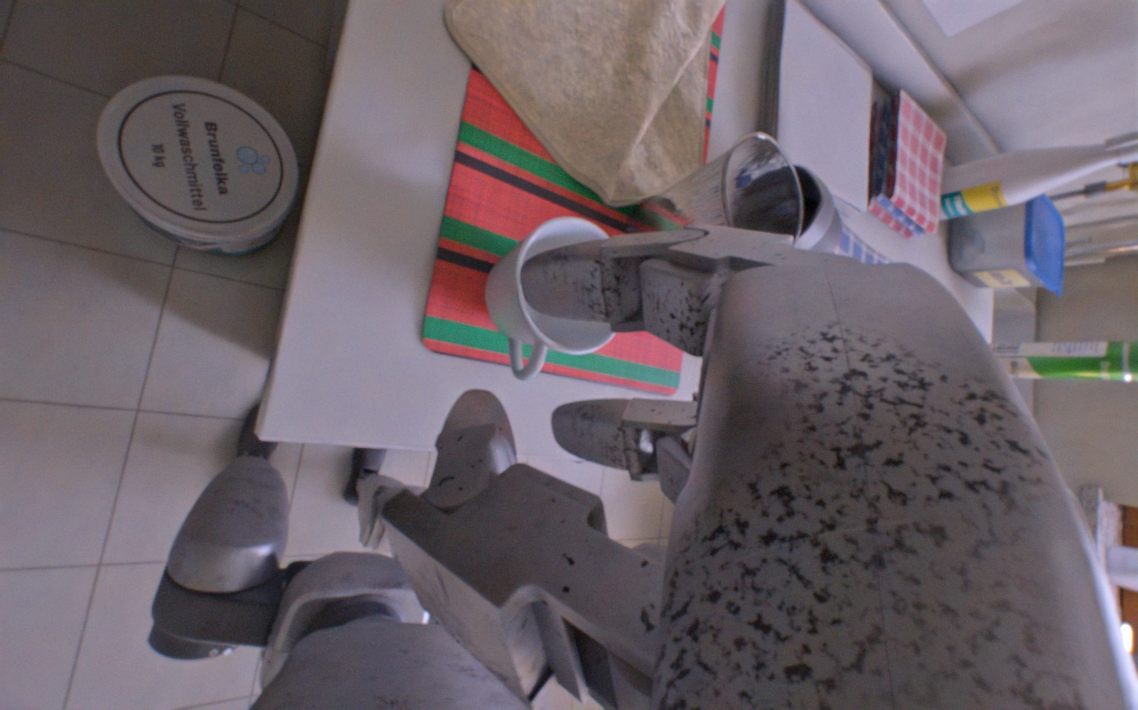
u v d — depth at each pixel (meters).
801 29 0.525
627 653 0.055
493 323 0.337
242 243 0.865
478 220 0.332
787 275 0.073
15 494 0.812
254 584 0.423
